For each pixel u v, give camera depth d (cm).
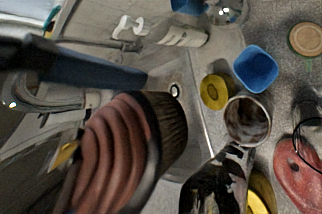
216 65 32.0
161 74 61.8
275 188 15.8
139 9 40.6
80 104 24.8
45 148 118.9
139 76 7.1
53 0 42.6
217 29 35.8
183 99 50.3
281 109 21.4
